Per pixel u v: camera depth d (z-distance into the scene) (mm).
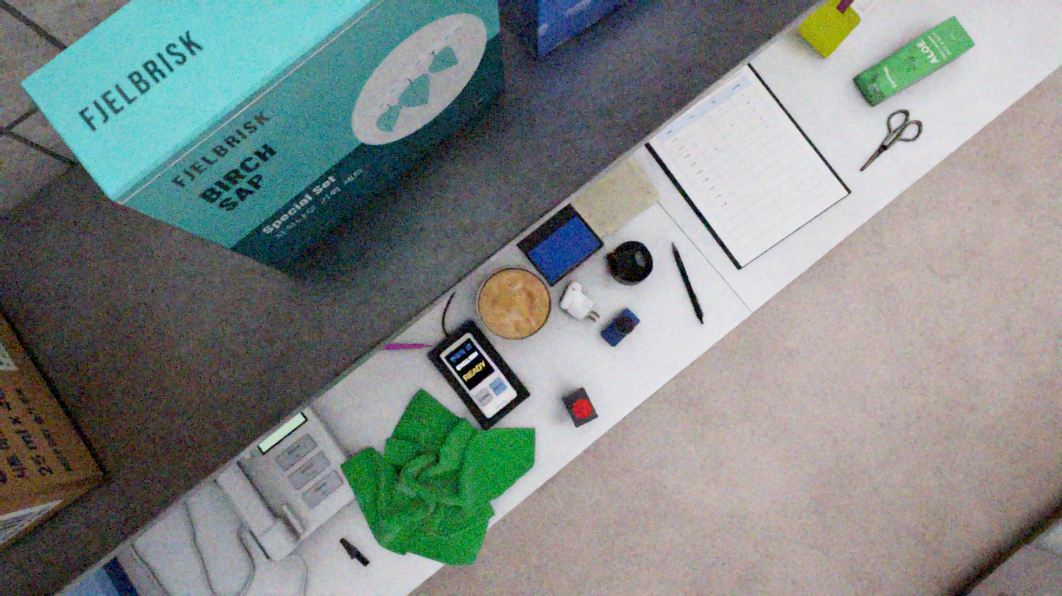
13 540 389
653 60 432
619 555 1838
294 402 405
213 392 407
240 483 935
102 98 254
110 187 249
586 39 435
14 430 359
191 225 301
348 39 269
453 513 976
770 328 1917
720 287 1033
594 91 430
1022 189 1960
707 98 1072
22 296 418
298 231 384
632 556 1837
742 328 1919
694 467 1867
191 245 420
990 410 1874
